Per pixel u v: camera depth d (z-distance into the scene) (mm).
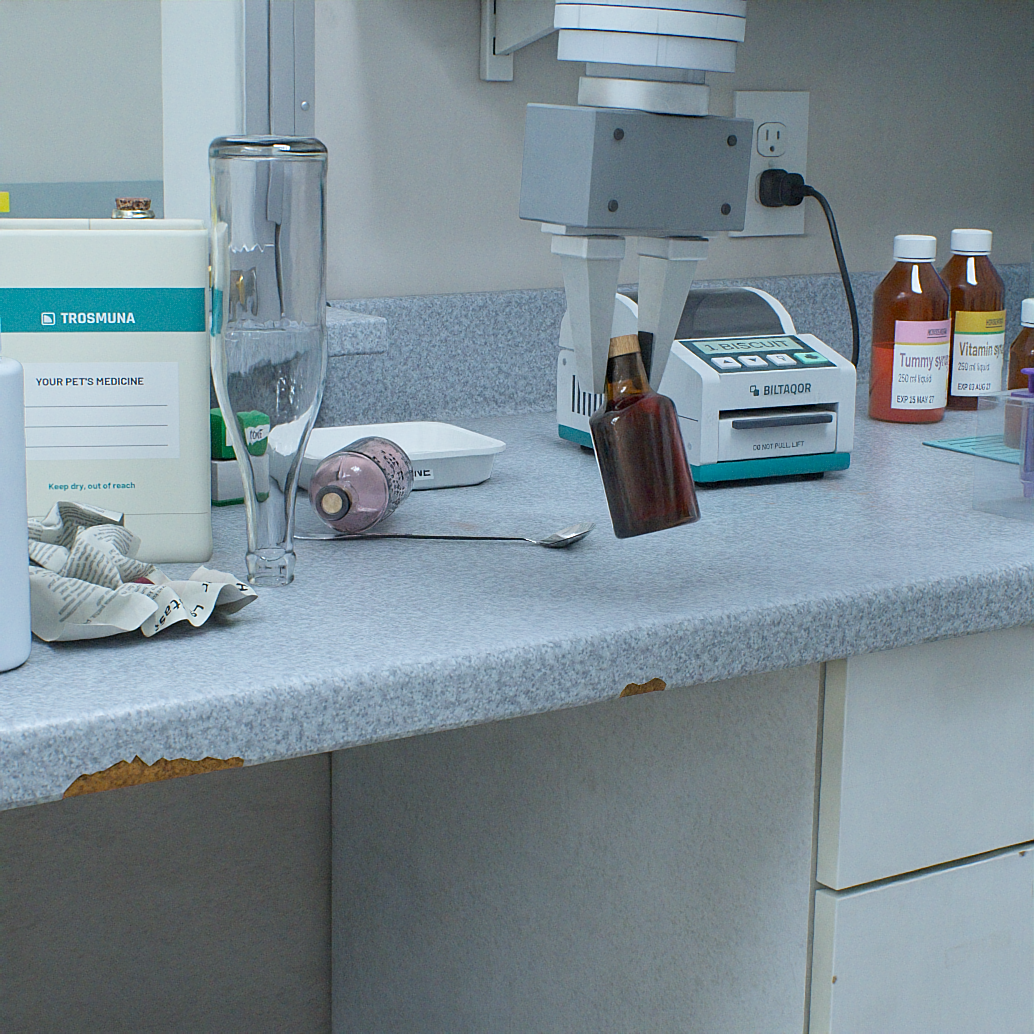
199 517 1281
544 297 1843
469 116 1796
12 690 1025
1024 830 1403
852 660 1291
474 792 1637
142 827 1742
